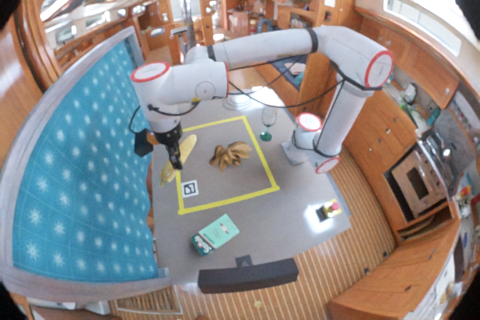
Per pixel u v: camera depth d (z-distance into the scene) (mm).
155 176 772
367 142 1371
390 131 1043
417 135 749
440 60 347
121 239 384
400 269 560
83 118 338
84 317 412
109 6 1331
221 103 1091
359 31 1131
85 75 327
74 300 90
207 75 270
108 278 247
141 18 4287
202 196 709
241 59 344
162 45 4616
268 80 2585
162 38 4399
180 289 1004
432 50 364
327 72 1595
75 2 380
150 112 290
